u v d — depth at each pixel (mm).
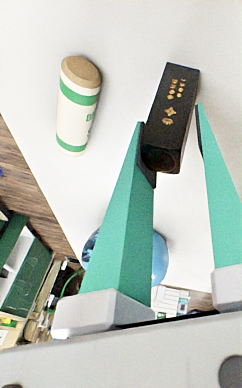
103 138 181
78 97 132
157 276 299
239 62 125
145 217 107
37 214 2295
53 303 4320
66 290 3652
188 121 116
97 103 155
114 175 219
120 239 86
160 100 115
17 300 2499
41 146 196
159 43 121
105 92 148
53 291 3475
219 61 126
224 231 76
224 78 133
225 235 76
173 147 104
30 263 2584
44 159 210
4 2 113
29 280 2656
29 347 50
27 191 1948
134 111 158
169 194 236
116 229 89
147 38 120
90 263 83
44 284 3343
